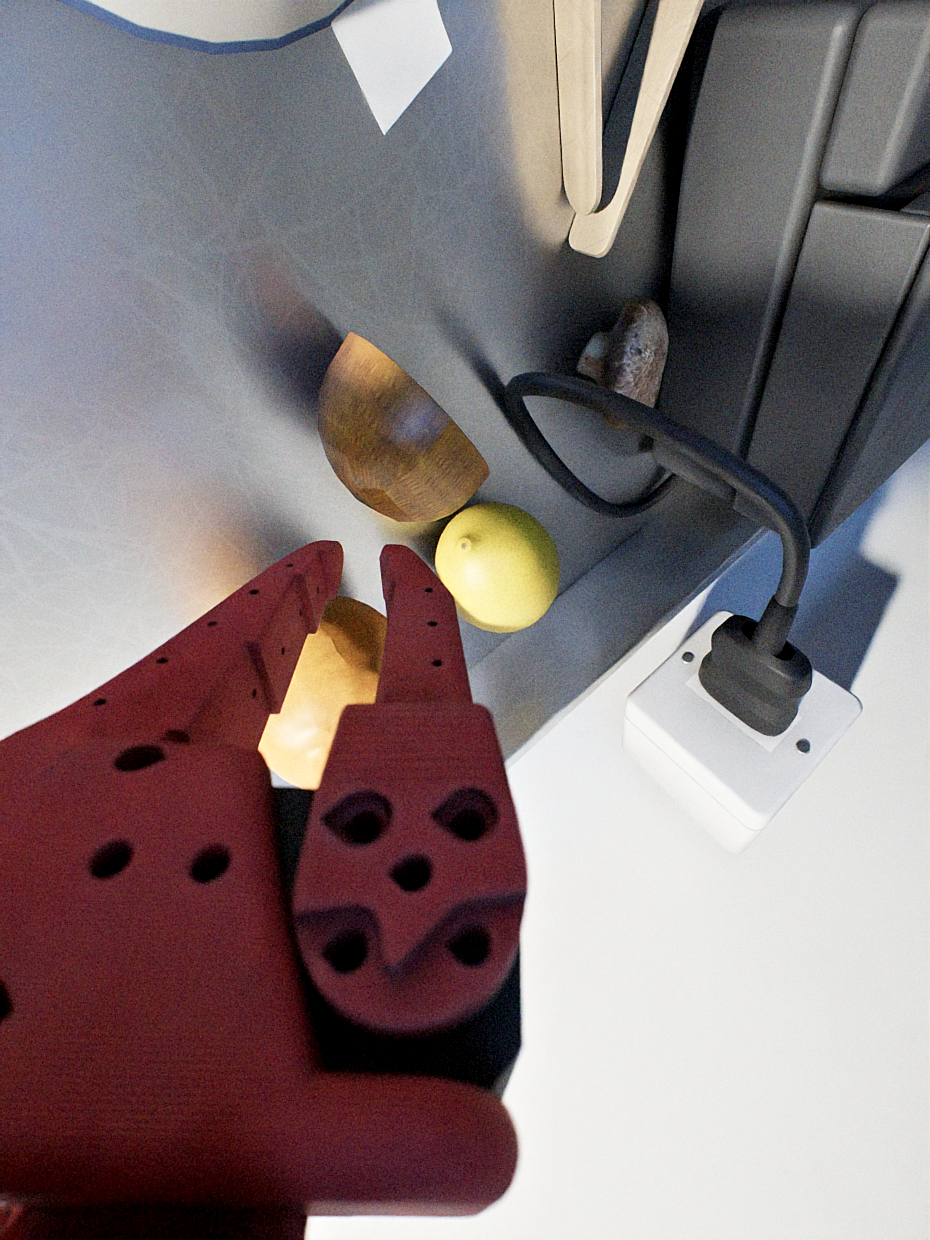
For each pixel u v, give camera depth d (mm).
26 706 161
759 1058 213
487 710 61
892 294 173
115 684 73
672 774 243
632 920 247
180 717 69
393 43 130
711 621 257
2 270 110
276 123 125
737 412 243
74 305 120
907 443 254
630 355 207
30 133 102
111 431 137
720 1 181
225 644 82
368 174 142
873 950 227
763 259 198
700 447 158
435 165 152
